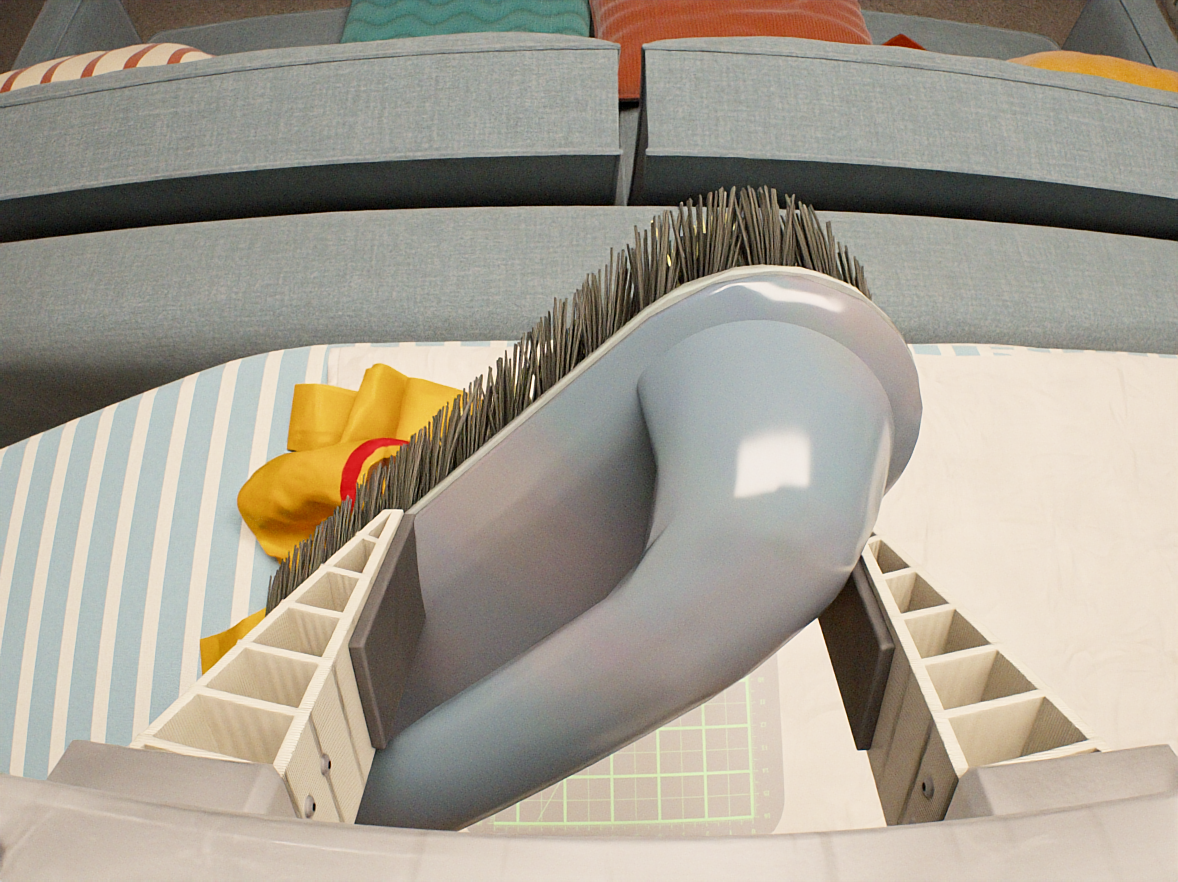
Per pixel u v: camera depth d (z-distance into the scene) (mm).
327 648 97
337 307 669
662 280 124
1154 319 674
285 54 676
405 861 50
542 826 426
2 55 1923
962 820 52
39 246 696
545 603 133
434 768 115
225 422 516
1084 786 68
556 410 115
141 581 476
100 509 493
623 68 1137
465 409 147
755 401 99
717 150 662
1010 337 683
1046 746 85
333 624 103
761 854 50
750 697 452
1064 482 502
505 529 123
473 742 111
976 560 483
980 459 508
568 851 51
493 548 126
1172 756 70
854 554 101
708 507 96
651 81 671
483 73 672
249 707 87
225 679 93
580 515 122
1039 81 677
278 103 670
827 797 433
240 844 50
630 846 51
